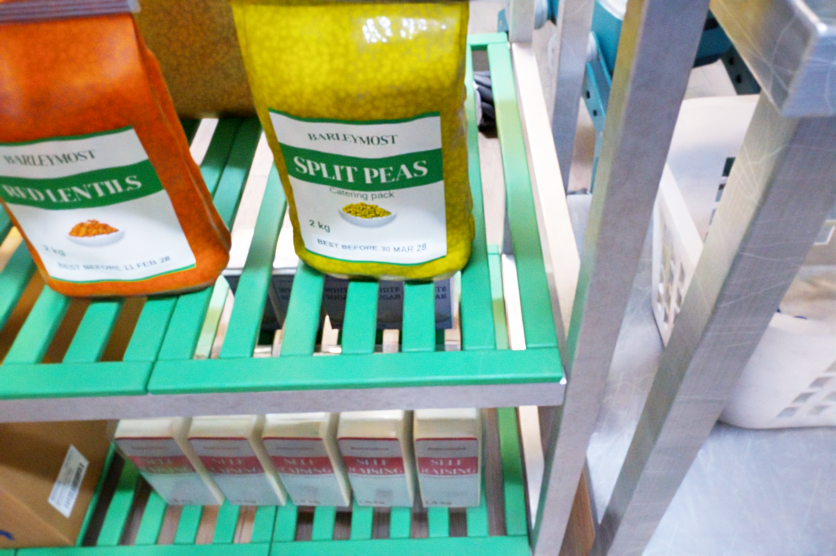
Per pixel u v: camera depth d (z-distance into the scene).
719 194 1.104
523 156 0.678
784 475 0.759
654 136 0.326
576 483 0.626
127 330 1.003
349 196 0.482
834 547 0.701
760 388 0.704
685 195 0.896
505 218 1.079
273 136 0.470
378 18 0.412
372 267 0.539
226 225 0.623
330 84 0.421
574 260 0.572
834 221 0.934
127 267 0.518
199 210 0.516
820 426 0.800
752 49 0.282
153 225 0.500
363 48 0.413
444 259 0.537
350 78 0.418
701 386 0.444
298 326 0.533
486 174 1.549
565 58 0.886
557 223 0.606
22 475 0.721
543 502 0.674
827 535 0.710
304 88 0.424
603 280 0.406
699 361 0.422
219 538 0.816
